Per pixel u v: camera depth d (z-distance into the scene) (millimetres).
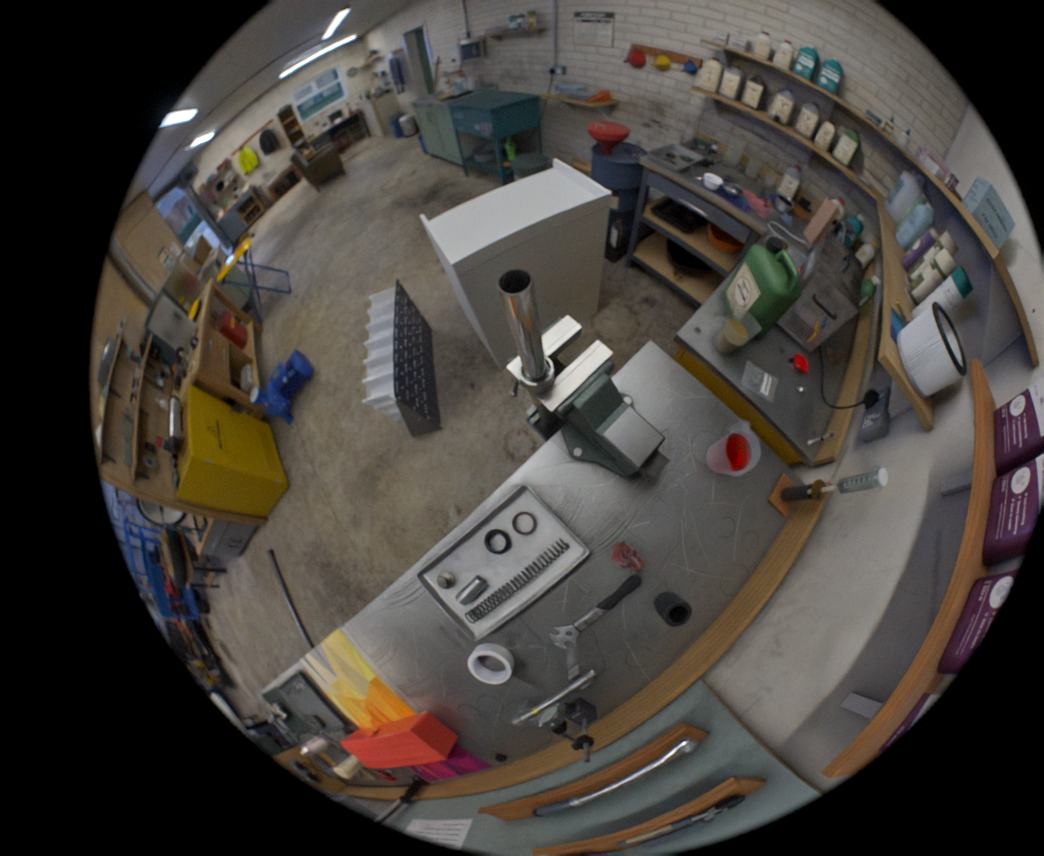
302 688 268
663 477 657
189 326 808
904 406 409
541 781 203
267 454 1294
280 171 2979
